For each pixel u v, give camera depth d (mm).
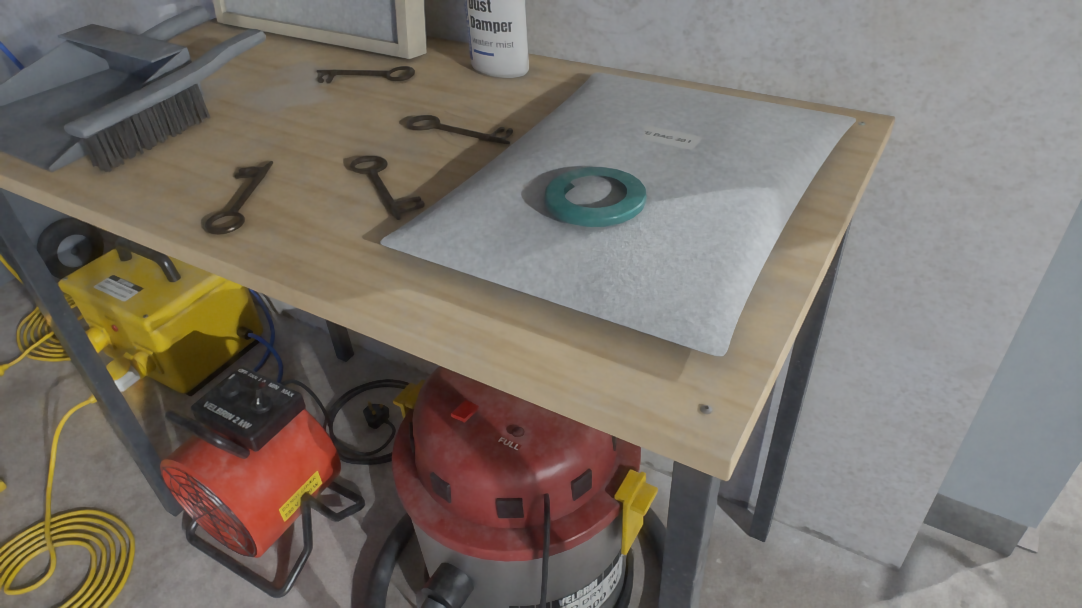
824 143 747
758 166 683
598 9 944
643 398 512
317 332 1816
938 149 829
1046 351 1023
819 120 784
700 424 491
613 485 943
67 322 1111
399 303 607
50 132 895
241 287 1687
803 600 1223
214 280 1607
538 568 919
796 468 1237
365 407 1611
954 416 1019
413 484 959
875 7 779
